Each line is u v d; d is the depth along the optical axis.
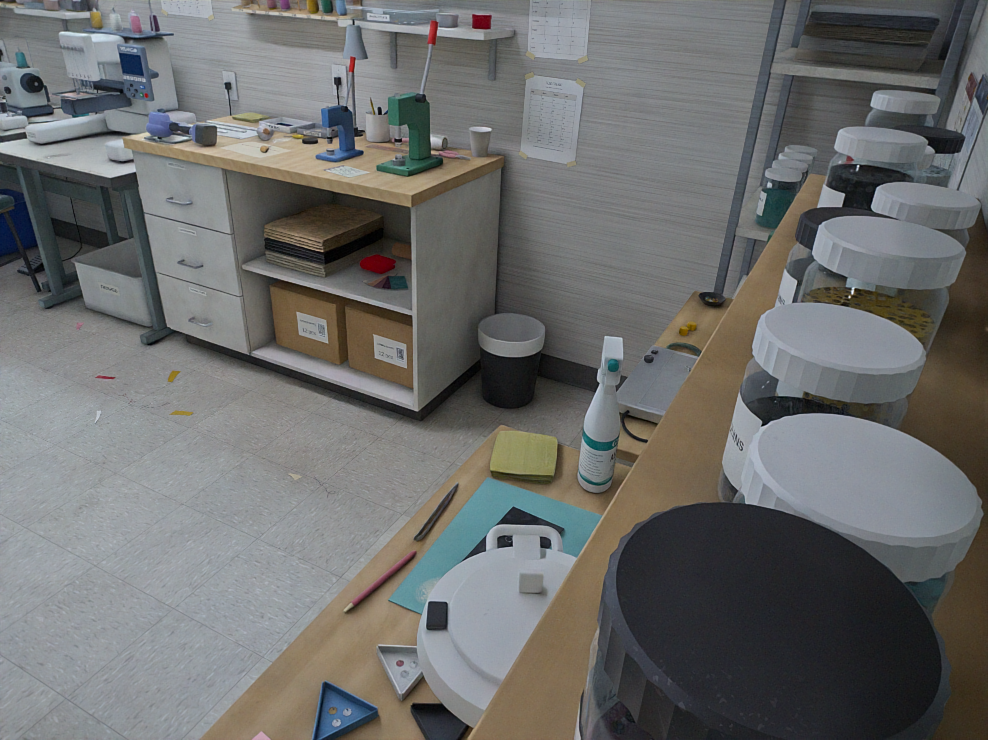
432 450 2.548
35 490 2.278
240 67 3.099
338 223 2.751
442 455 2.525
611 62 2.375
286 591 1.961
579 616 0.275
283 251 2.694
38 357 3.000
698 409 0.407
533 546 0.637
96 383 2.843
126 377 2.891
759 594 0.141
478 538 1.071
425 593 0.974
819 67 1.665
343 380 2.748
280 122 2.990
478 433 2.650
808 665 0.127
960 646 0.270
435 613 0.567
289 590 1.965
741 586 0.142
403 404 2.631
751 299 0.547
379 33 2.724
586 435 1.141
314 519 2.214
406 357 2.661
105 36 2.930
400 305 2.473
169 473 2.378
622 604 0.137
